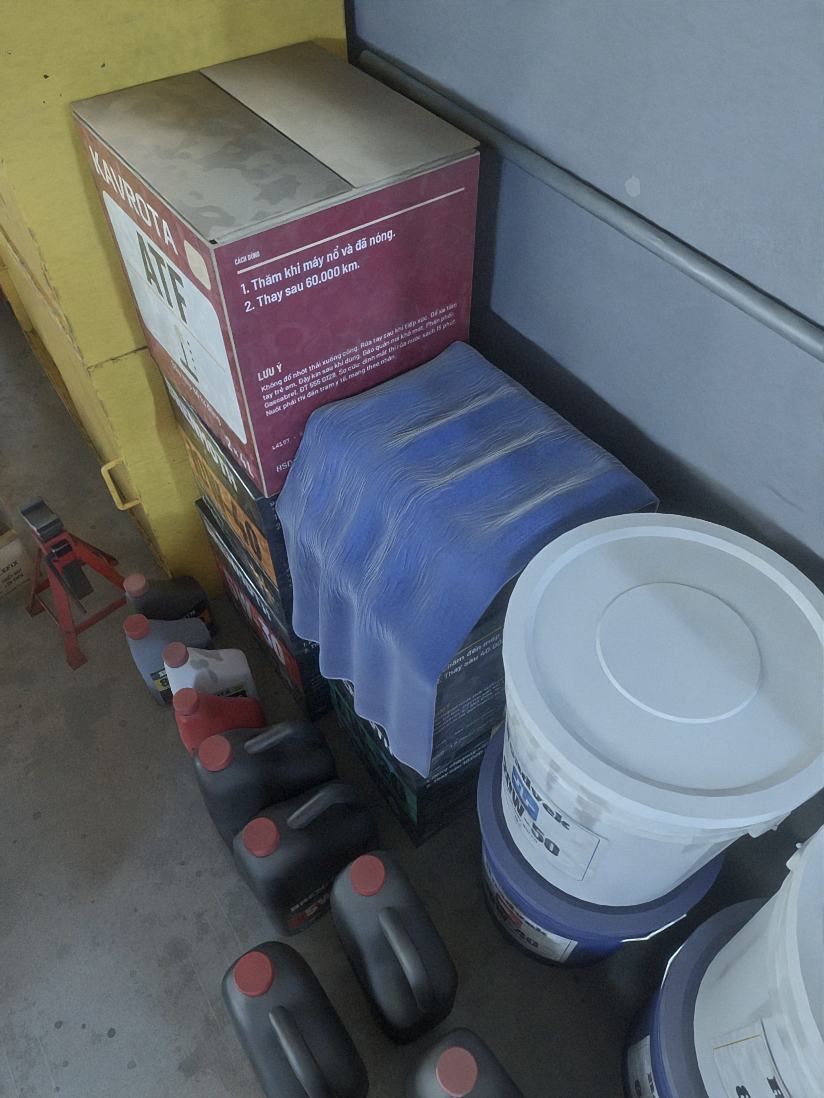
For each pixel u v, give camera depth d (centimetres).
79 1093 107.0
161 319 94.8
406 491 79.9
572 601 71.3
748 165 63.4
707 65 62.5
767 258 65.7
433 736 95.8
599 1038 111.0
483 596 74.7
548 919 92.4
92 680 146.2
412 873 124.9
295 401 86.1
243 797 109.2
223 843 127.8
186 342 90.1
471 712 98.2
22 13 78.8
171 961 117.1
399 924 95.5
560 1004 113.6
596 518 79.5
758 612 70.5
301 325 79.7
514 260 94.5
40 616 155.0
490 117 86.8
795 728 63.6
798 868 57.7
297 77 88.1
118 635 152.3
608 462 82.0
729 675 66.3
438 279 87.1
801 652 68.0
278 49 93.1
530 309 96.2
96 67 85.6
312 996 93.2
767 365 70.5
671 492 89.2
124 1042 110.7
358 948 97.5
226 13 89.3
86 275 100.0
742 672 66.5
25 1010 113.1
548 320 94.2
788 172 60.8
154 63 88.5
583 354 91.5
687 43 63.1
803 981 51.9
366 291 81.9
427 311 89.3
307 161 76.0
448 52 87.9
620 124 72.3
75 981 115.4
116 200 86.3
